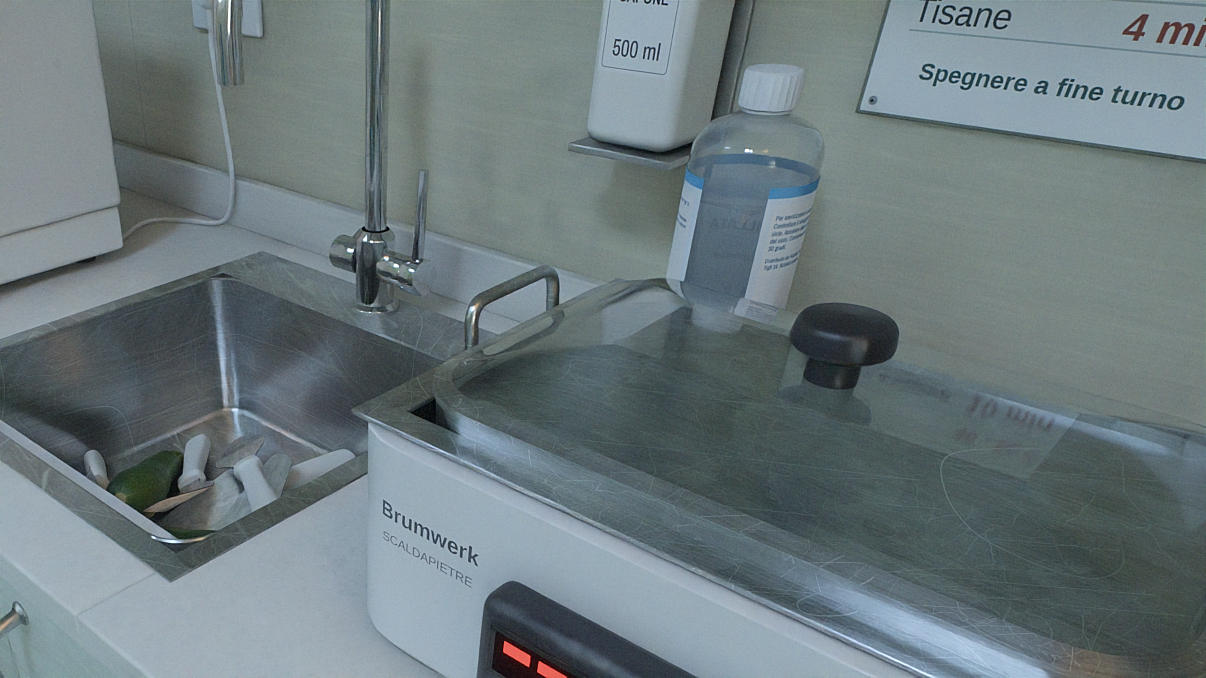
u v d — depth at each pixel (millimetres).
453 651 523
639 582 408
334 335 992
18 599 752
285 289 1042
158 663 571
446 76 924
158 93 1249
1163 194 591
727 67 733
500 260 948
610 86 727
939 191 675
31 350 953
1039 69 603
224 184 1202
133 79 1274
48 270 1107
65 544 670
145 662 572
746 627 379
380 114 877
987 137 642
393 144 1006
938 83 643
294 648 580
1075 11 580
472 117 923
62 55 975
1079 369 660
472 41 888
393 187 1031
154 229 1219
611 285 600
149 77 1248
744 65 730
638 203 839
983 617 342
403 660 570
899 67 655
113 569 646
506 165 919
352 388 1007
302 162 1114
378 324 962
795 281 772
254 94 1123
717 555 402
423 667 564
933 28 633
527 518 439
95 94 1017
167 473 966
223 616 605
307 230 1129
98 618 605
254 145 1160
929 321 714
